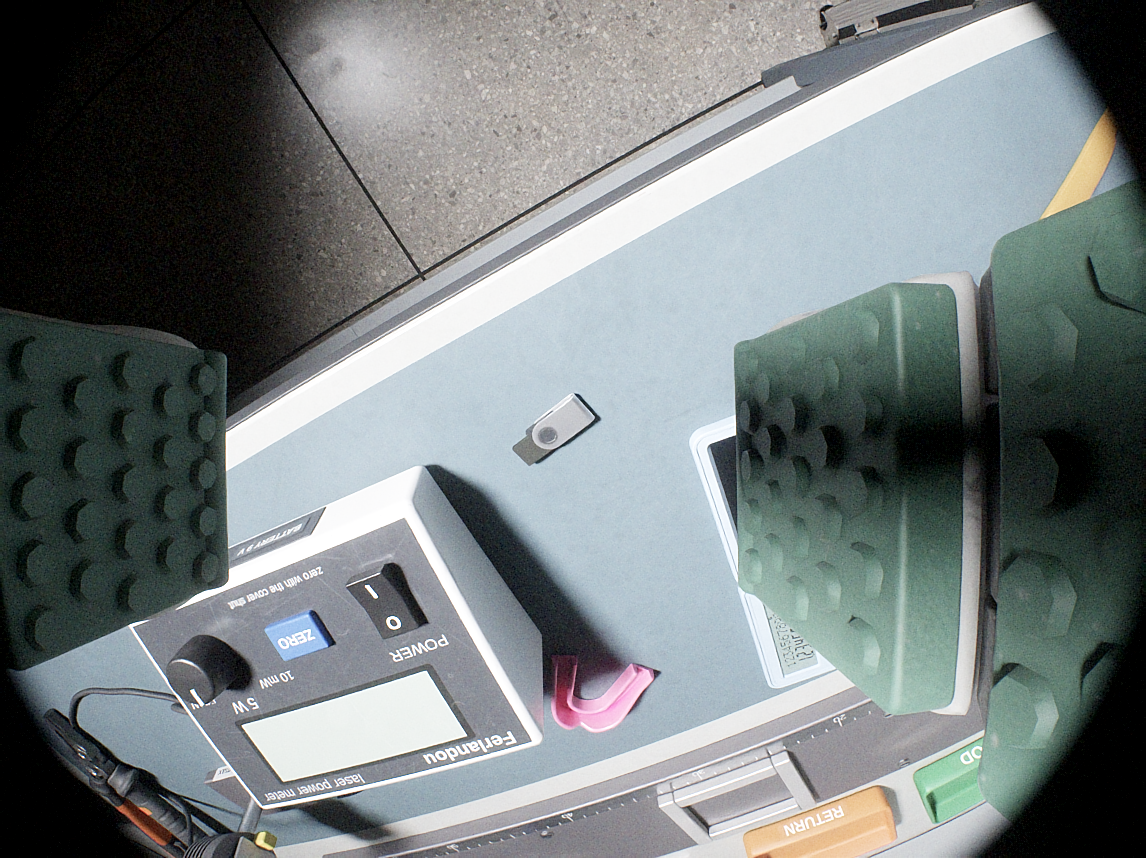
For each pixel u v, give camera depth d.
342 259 1.069
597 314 0.215
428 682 0.224
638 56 0.937
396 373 0.222
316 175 0.997
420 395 0.227
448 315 0.213
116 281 1.056
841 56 0.682
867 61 0.193
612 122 0.985
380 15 0.885
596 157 1.010
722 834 0.370
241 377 1.166
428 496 0.225
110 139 0.934
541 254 0.204
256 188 0.999
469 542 0.245
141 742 0.333
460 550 0.232
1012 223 0.205
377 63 0.920
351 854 0.396
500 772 0.351
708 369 0.228
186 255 1.045
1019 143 0.191
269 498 0.246
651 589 0.281
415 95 0.948
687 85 0.961
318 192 1.011
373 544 0.212
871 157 0.193
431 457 0.240
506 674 0.224
